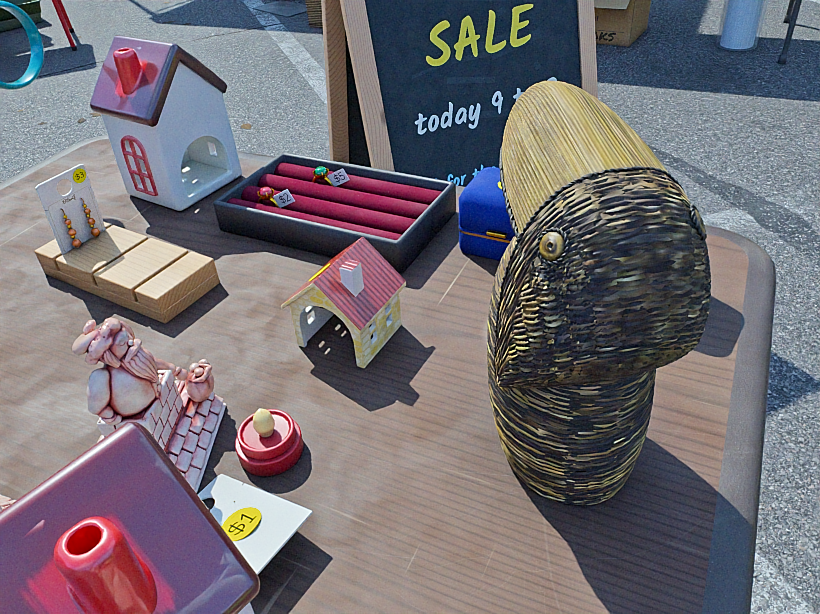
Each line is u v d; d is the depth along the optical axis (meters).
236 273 0.558
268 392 0.444
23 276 0.577
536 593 0.322
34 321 0.524
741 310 0.477
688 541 0.338
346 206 0.585
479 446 0.396
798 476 1.235
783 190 2.048
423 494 0.372
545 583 0.326
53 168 0.750
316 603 0.326
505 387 0.325
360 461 0.393
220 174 0.697
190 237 0.610
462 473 0.381
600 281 0.256
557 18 1.518
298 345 0.479
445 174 1.530
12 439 0.426
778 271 1.729
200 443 0.401
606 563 0.332
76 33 4.090
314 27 3.831
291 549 0.350
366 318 0.435
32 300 0.547
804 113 2.474
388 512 0.364
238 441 0.386
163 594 0.214
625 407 0.317
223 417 0.428
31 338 0.507
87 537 0.199
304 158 0.658
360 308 0.436
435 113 1.470
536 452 0.340
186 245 0.599
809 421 1.335
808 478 1.230
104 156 0.766
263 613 0.324
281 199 0.596
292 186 0.626
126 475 0.219
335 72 1.526
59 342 0.501
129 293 0.513
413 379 0.444
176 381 0.424
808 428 1.321
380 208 0.587
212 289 0.542
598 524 0.349
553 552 0.339
